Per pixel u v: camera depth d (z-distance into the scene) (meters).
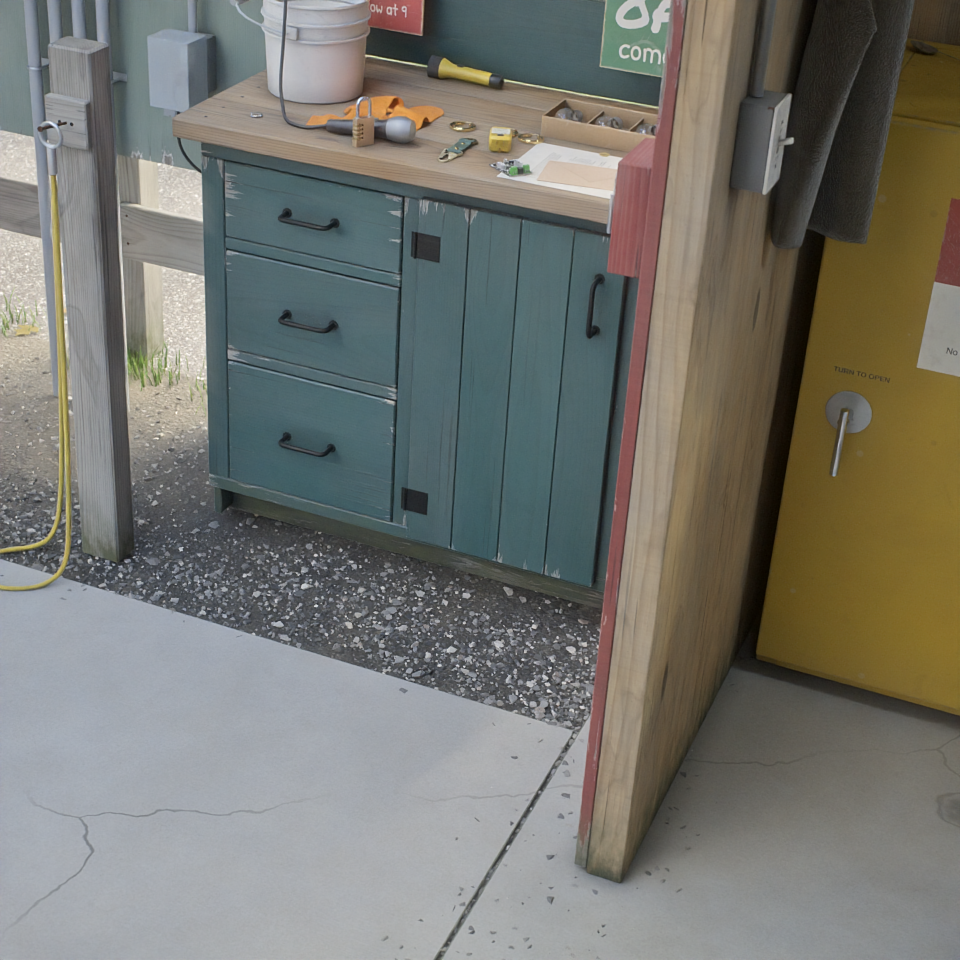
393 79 3.491
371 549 3.646
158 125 3.752
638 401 2.386
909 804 3.015
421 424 3.344
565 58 3.441
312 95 3.313
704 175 2.201
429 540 3.464
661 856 2.866
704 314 2.345
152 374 4.288
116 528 3.493
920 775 3.086
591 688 3.255
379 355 3.332
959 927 2.760
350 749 3.061
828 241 2.861
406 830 2.886
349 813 2.915
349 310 3.312
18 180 4.201
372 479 3.474
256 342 3.432
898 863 2.883
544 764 3.055
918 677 3.169
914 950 2.711
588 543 3.317
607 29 3.307
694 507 2.609
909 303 2.855
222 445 3.588
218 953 2.625
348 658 3.307
